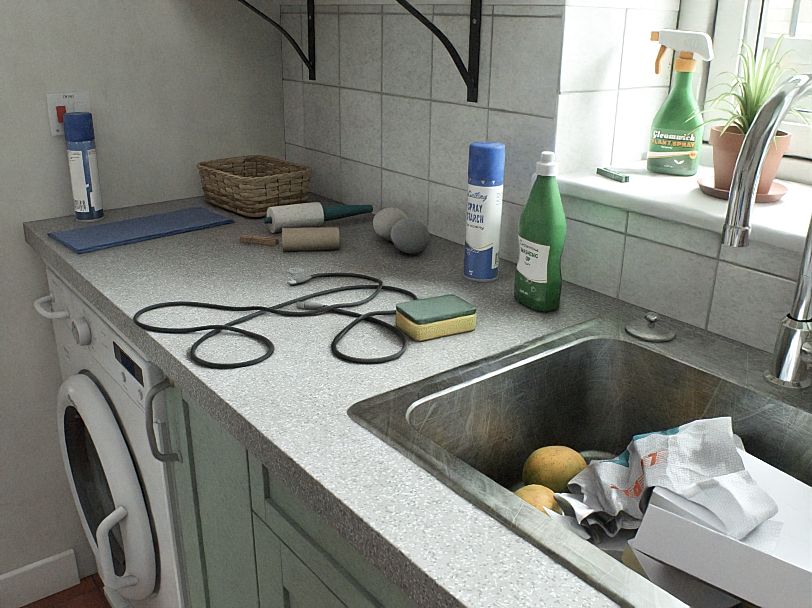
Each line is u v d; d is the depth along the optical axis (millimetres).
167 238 1416
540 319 1065
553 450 917
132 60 1558
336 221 1544
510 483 970
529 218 1064
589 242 1170
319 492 694
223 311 1077
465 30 1280
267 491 907
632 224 1099
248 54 1715
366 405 820
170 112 1642
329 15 1582
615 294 1151
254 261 1292
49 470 1705
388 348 967
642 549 665
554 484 900
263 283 1189
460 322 1008
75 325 1314
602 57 1192
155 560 1366
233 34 1679
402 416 800
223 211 1610
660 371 967
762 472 755
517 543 613
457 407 875
